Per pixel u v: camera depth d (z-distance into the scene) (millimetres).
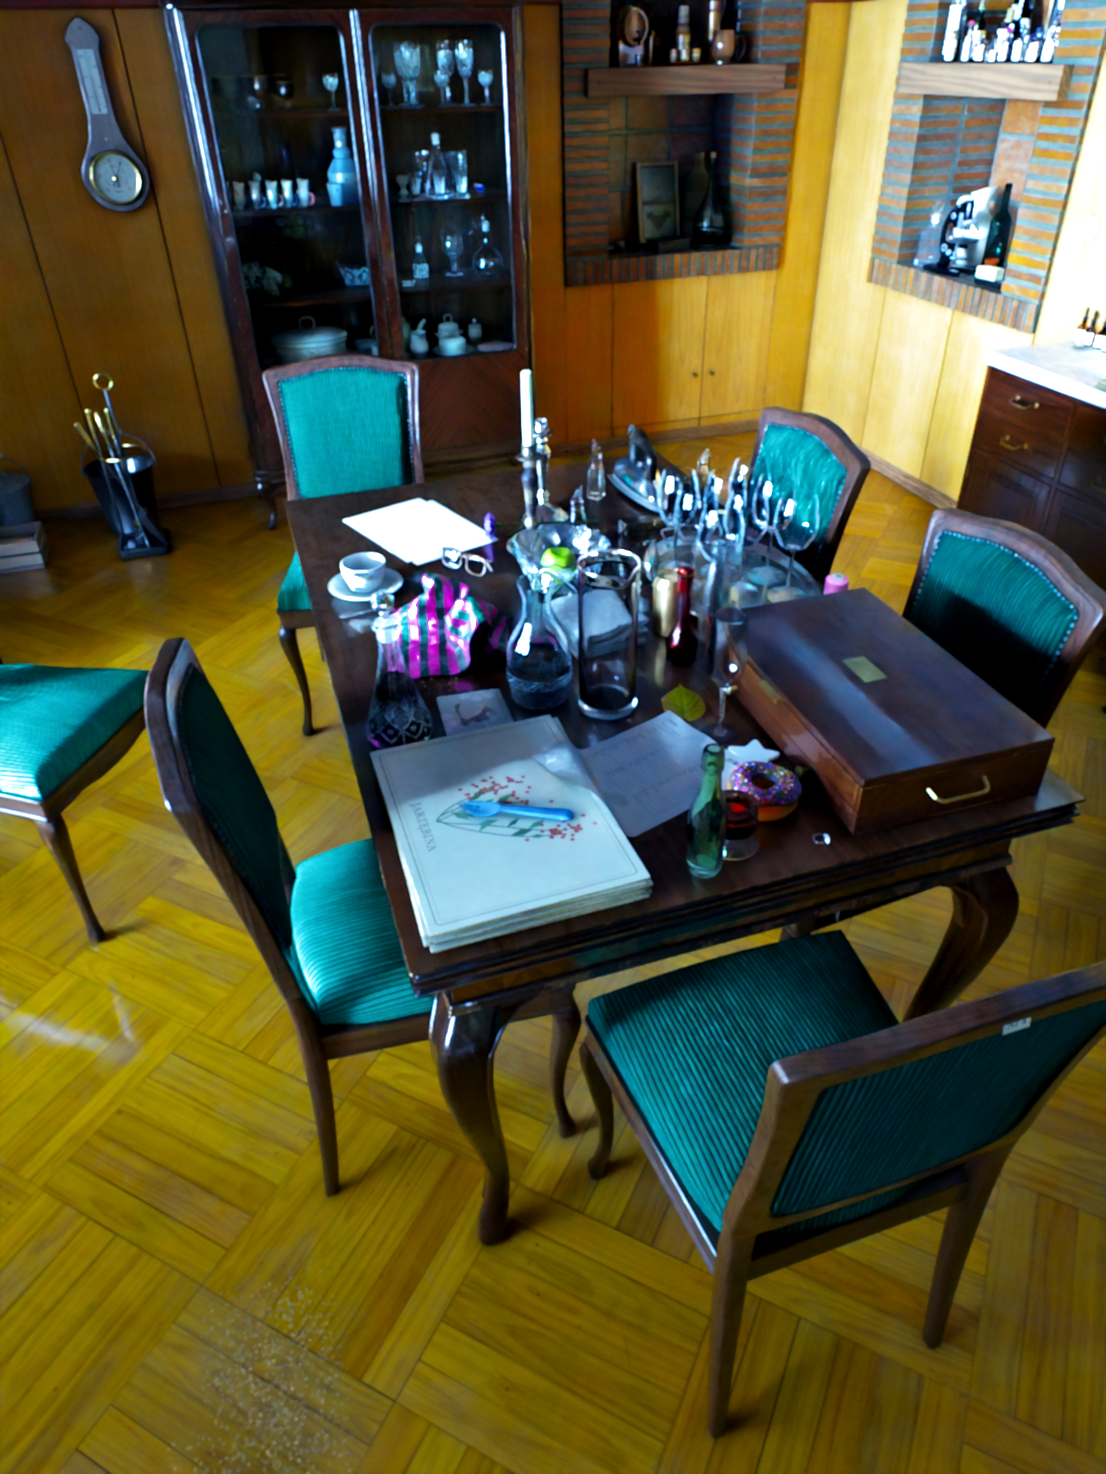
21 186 3659
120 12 3482
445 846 1314
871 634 1631
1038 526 3251
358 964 1557
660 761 1520
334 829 2584
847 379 4783
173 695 1373
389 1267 1653
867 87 4234
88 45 3477
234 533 4184
